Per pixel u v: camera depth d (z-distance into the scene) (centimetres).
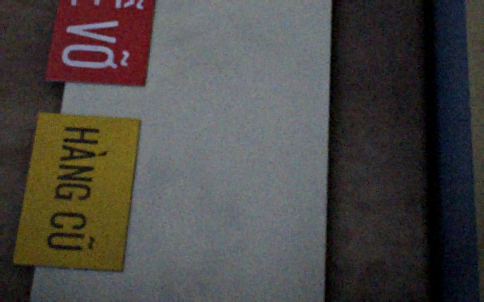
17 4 44.6
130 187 39.7
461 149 37.4
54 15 44.3
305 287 37.9
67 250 38.5
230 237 38.8
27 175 40.7
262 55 42.7
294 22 43.5
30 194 39.5
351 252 39.2
